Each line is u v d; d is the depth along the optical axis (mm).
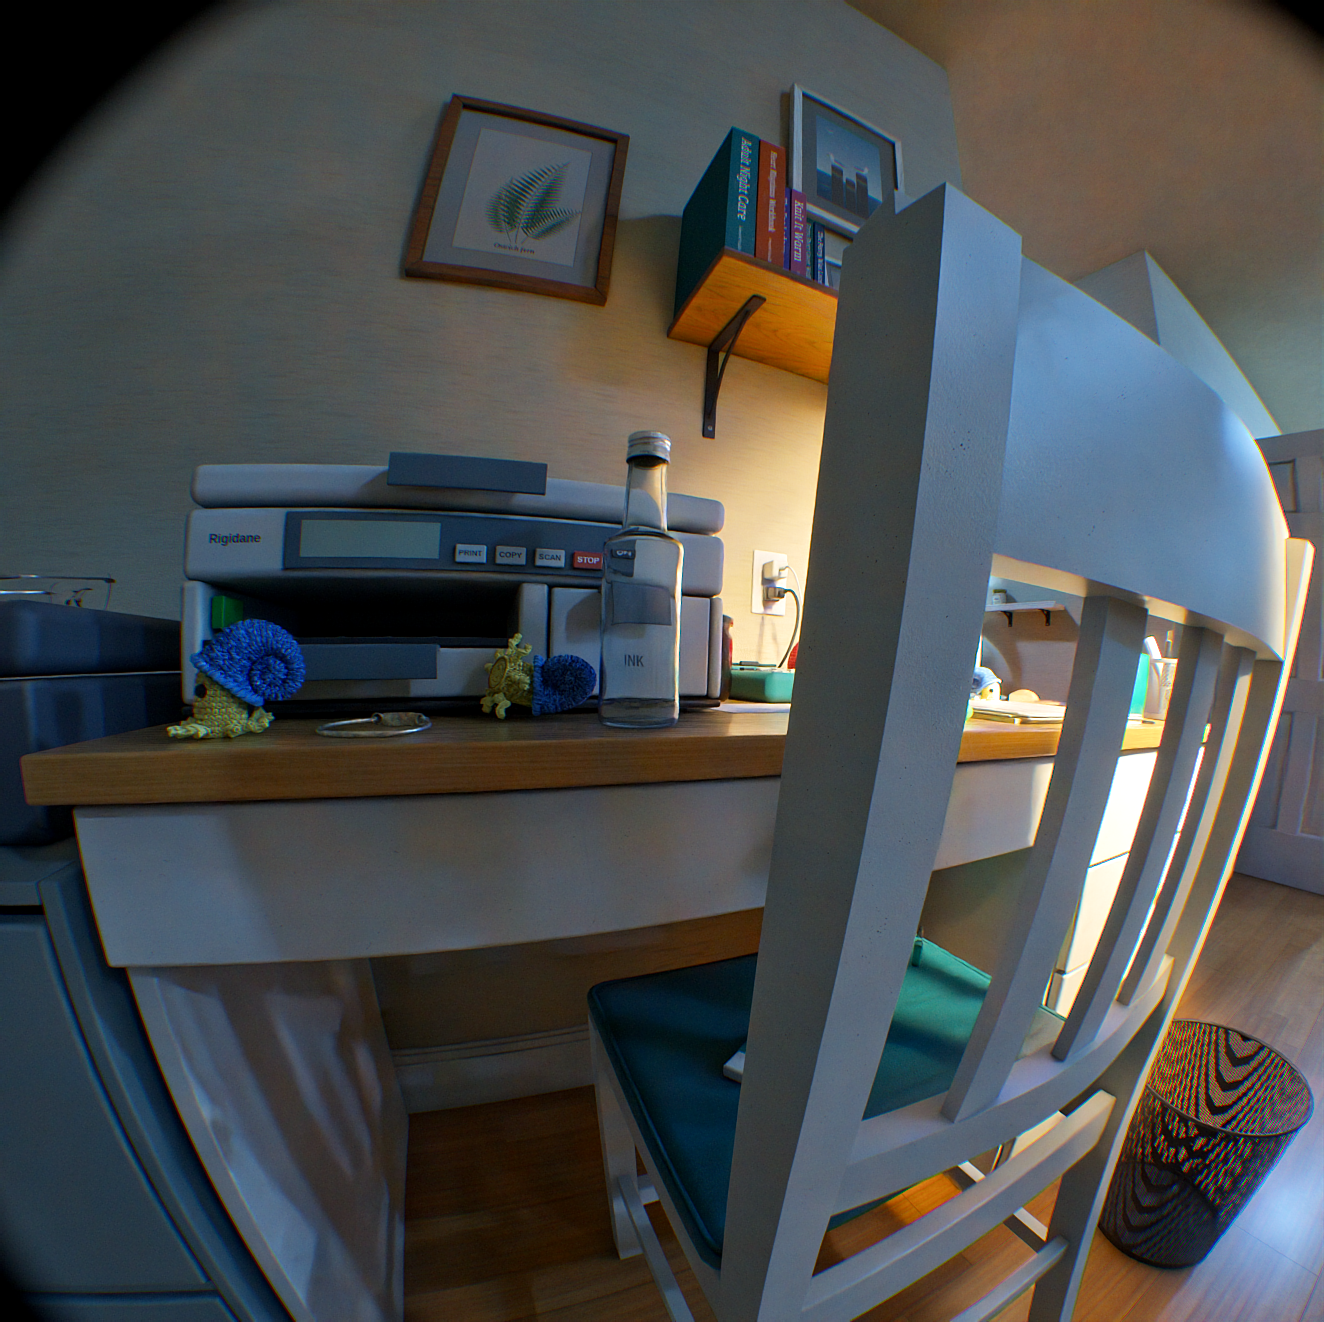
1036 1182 338
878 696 125
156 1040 202
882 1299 269
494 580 372
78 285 372
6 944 148
